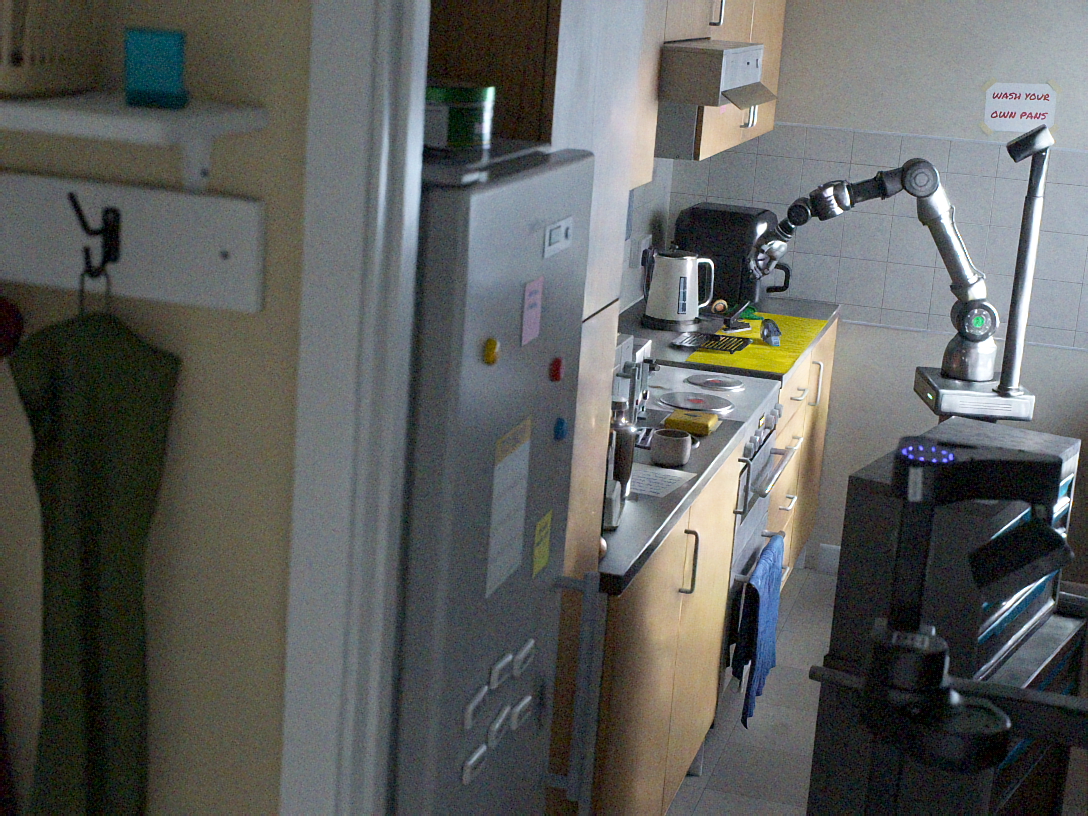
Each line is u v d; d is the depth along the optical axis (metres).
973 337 5.467
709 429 4.188
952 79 5.781
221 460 1.687
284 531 1.685
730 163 6.030
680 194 6.097
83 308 1.638
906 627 2.192
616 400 3.618
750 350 5.178
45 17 1.643
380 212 1.596
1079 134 5.710
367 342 1.622
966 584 3.191
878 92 5.851
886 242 5.943
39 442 1.681
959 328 5.464
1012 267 5.850
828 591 6.014
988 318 5.450
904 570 2.178
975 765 2.034
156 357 1.625
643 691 3.565
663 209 6.038
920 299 5.951
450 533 2.072
